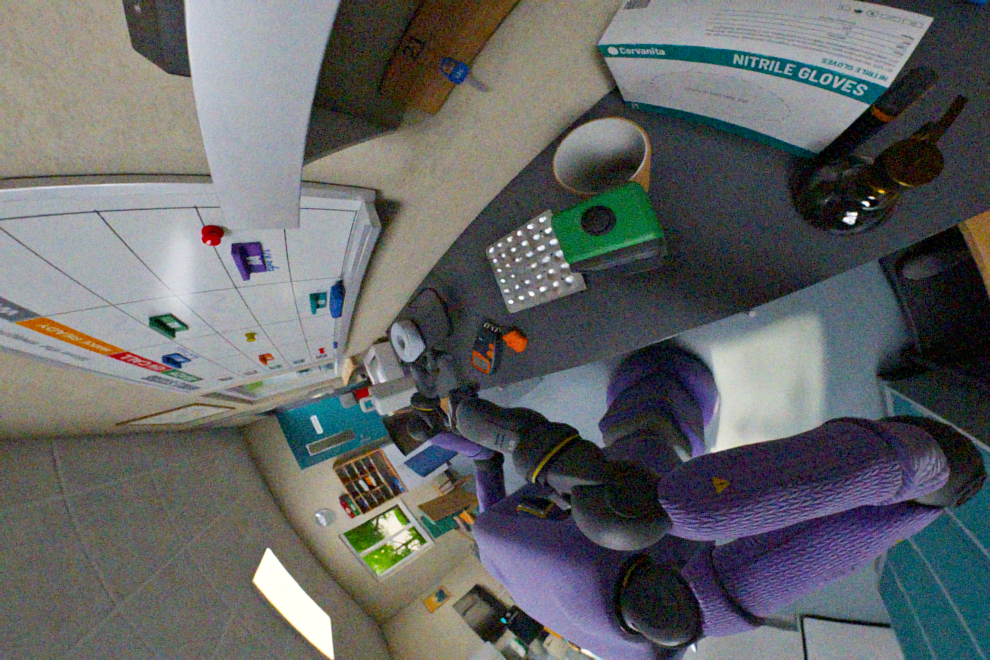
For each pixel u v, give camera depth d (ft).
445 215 1.302
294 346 2.054
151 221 0.342
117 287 0.389
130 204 0.254
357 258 0.996
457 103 0.580
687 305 0.765
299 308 1.456
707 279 0.685
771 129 0.305
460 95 0.548
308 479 7.135
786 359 1.898
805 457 0.216
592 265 0.466
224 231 0.583
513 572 0.866
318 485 7.254
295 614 2.138
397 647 3.505
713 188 0.560
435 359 1.319
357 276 1.149
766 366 2.105
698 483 0.282
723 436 2.611
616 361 3.811
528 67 0.480
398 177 0.861
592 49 0.419
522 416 0.584
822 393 1.557
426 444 10.481
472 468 9.131
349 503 7.076
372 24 0.231
